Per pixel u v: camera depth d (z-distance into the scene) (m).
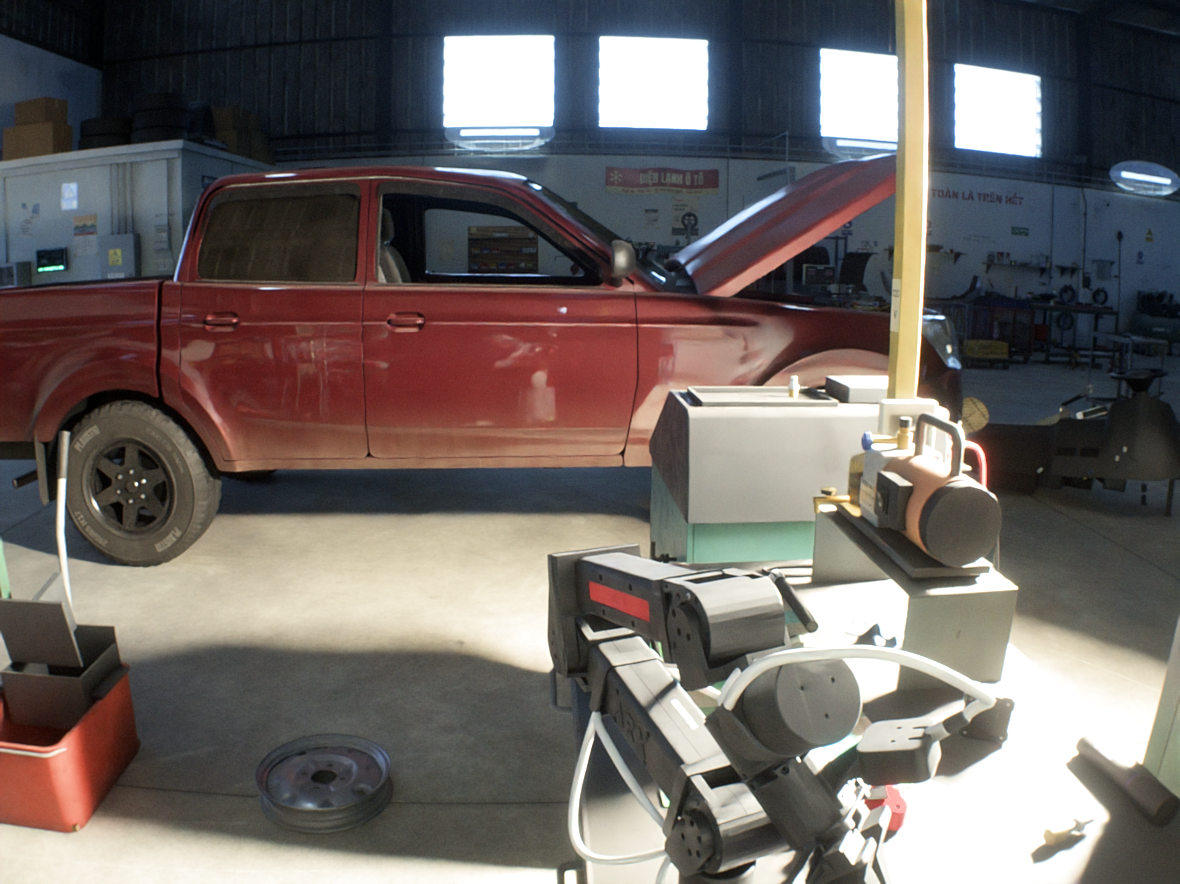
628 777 0.690
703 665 0.560
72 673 2.213
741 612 0.572
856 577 1.374
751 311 3.635
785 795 0.535
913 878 0.676
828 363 3.645
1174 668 0.851
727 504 1.681
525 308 3.546
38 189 8.228
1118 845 0.680
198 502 3.617
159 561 3.676
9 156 8.266
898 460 1.121
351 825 2.005
